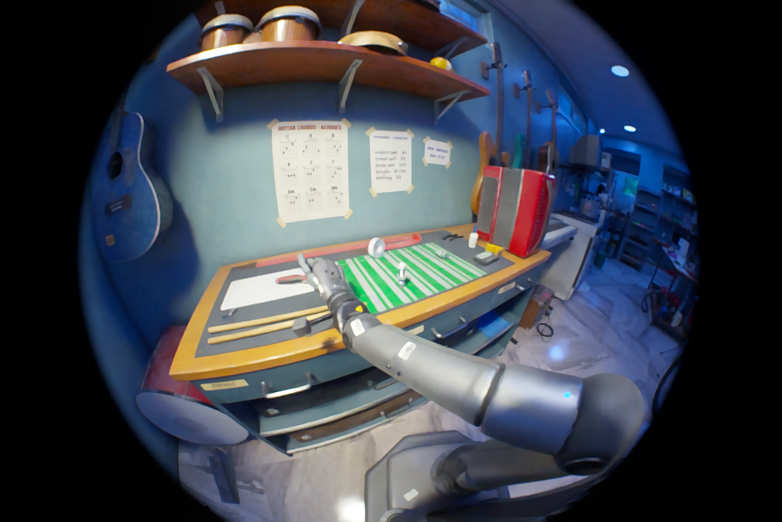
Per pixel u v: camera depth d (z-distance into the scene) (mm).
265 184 648
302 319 297
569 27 474
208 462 385
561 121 1391
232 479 364
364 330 304
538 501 79
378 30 518
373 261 710
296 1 275
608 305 1416
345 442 694
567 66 1020
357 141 741
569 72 1105
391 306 483
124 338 360
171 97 313
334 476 530
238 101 471
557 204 1898
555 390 107
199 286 639
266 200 673
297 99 569
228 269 639
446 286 563
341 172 766
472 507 189
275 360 329
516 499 136
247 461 489
